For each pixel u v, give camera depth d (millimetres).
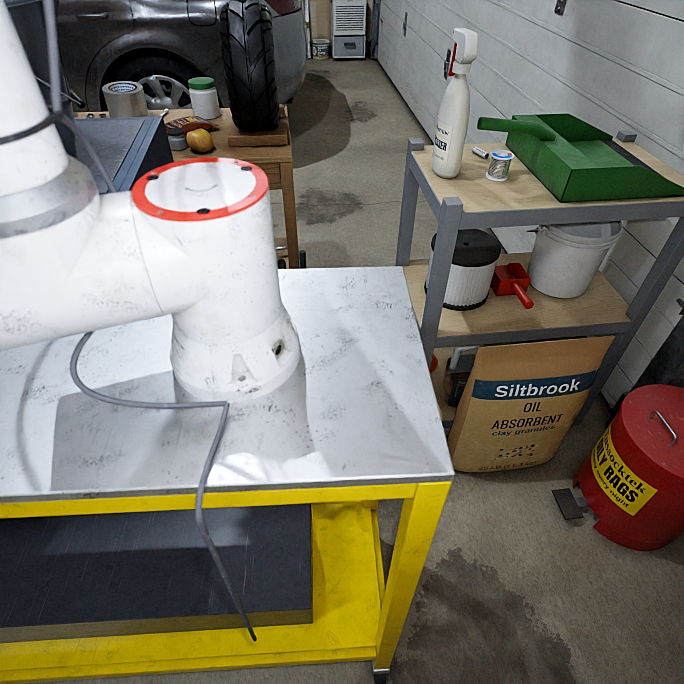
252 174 421
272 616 914
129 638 942
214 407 494
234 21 1238
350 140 3415
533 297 1338
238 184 407
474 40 893
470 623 1162
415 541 545
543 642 1134
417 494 465
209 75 2739
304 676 1079
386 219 2594
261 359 485
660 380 1324
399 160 3169
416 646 1125
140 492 431
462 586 1223
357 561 1055
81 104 890
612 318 1275
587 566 1263
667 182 997
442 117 1005
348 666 1094
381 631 834
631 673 1090
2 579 926
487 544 1303
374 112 3856
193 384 491
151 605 895
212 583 925
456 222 977
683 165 1256
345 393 510
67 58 2590
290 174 1420
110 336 571
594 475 1294
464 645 1127
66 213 343
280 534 997
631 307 1264
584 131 1226
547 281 1317
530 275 1372
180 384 516
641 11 1356
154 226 378
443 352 1707
